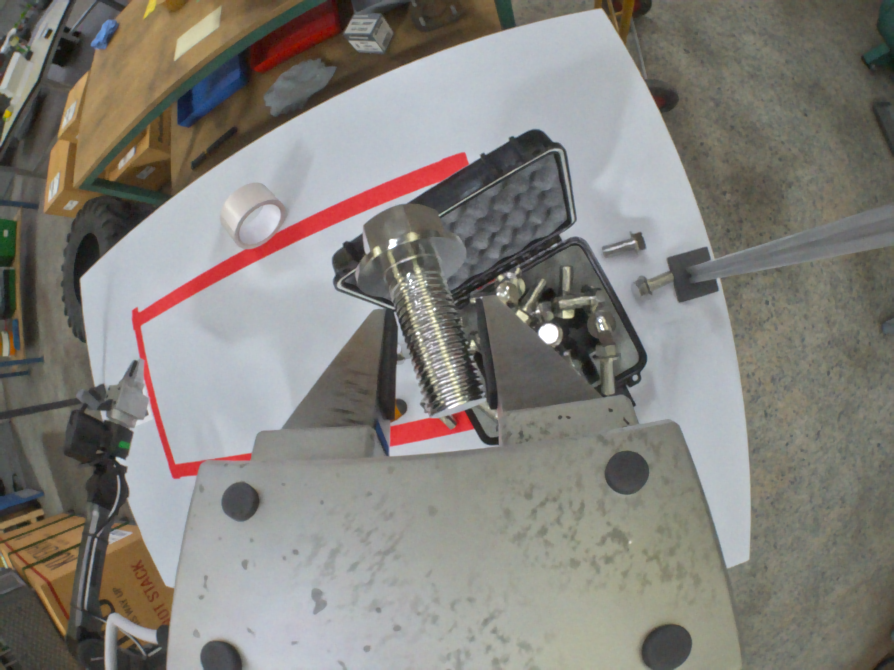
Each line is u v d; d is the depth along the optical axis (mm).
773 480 1081
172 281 686
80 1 2478
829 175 963
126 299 736
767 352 1086
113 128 622
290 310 612
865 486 941
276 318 619
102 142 635
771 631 1045
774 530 1074
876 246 120
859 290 955
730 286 1115
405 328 104
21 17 2582
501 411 85
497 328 102
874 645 769
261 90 945
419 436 567
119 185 815
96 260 1410
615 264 491
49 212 1191
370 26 760
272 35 931
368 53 860
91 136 655
